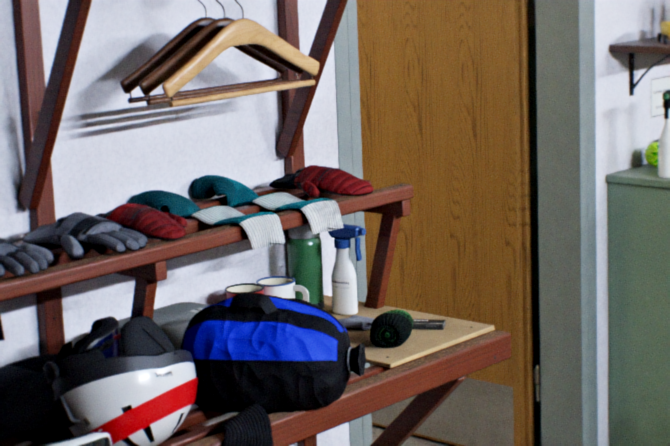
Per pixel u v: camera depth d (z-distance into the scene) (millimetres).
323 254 3628
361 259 3377
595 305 4519
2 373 2875
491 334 3238
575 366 4515
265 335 2756
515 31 4437
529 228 4559
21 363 2920
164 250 2842
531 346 4630
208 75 3300
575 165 4394
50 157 2905
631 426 4590
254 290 3361
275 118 3463
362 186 3250
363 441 3801
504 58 4472
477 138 4587
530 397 4654
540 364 4599
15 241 2974
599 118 4437
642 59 4574
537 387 4648
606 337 4587
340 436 3741
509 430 4695
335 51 3582
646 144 4641
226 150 3361
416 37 4675
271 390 2754
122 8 3108
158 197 3122
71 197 3063
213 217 3058
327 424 2845
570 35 4331
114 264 2757
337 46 3585
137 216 2909
